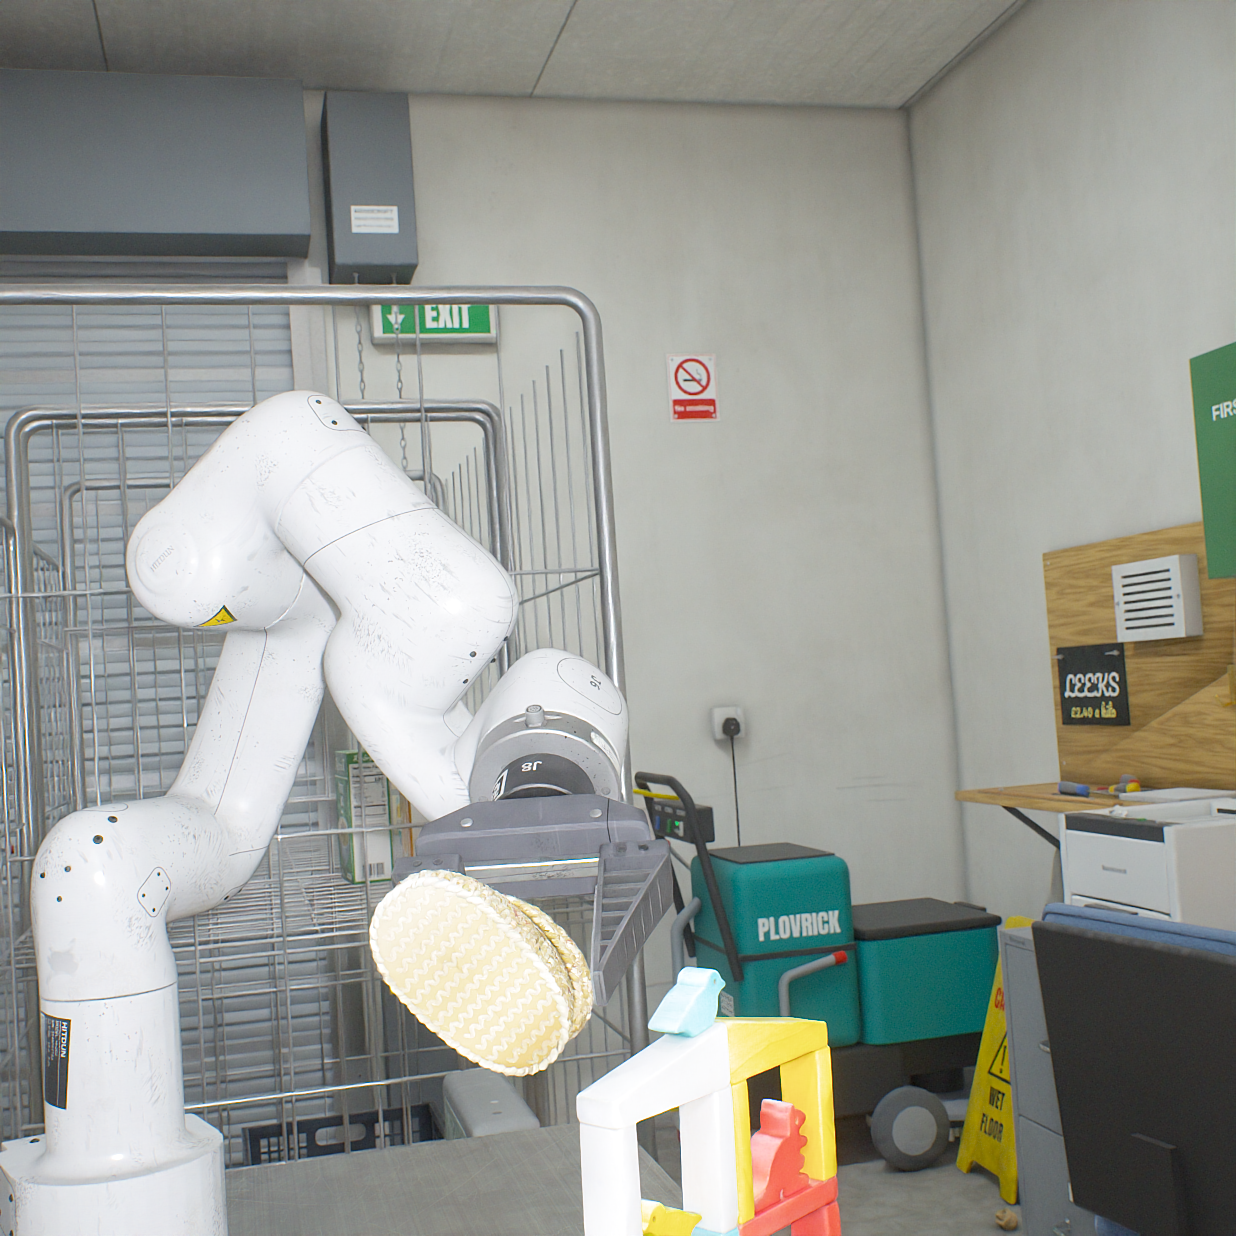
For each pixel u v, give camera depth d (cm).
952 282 440.6
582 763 75.9
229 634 100.8
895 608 451.7
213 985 241.7
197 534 86.1
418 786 82.1
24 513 246.5
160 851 91.4
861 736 446.5
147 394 400.3
